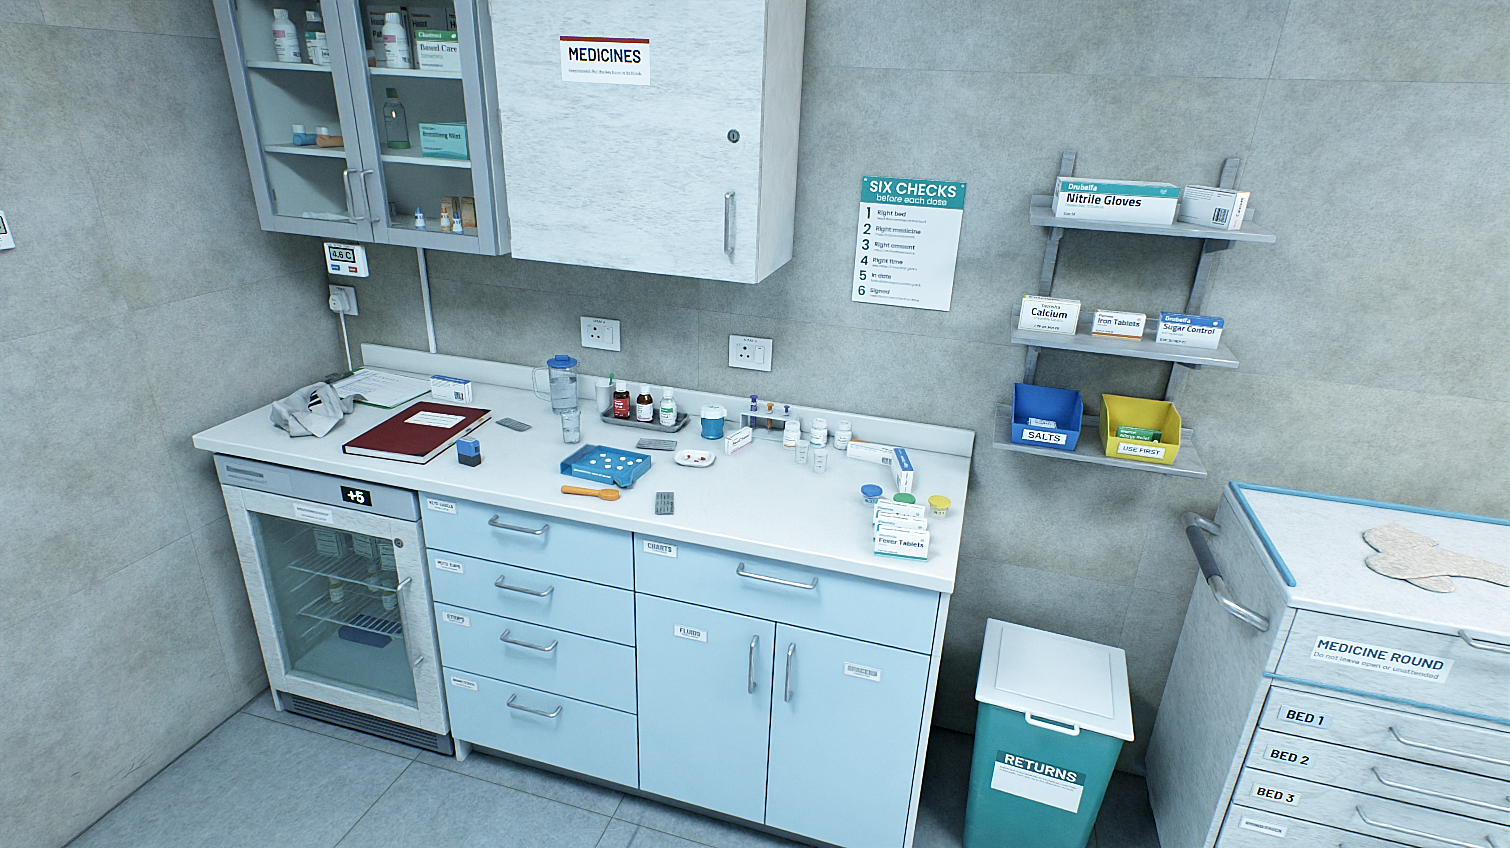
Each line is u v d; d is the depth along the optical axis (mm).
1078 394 1901
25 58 1665
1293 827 1585
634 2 1605
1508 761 1392
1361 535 1633
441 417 2117
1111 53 1680
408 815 2080
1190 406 1888
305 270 2387
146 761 2143
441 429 2047
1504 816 1464
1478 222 1611
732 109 1625
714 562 1723
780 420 2183
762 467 1969
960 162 1837
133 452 1983
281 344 2345
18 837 1876
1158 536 2023
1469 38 1516
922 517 1680
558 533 1818
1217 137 1680
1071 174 1782
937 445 2080
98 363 1877
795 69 1801
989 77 1759
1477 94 1542
